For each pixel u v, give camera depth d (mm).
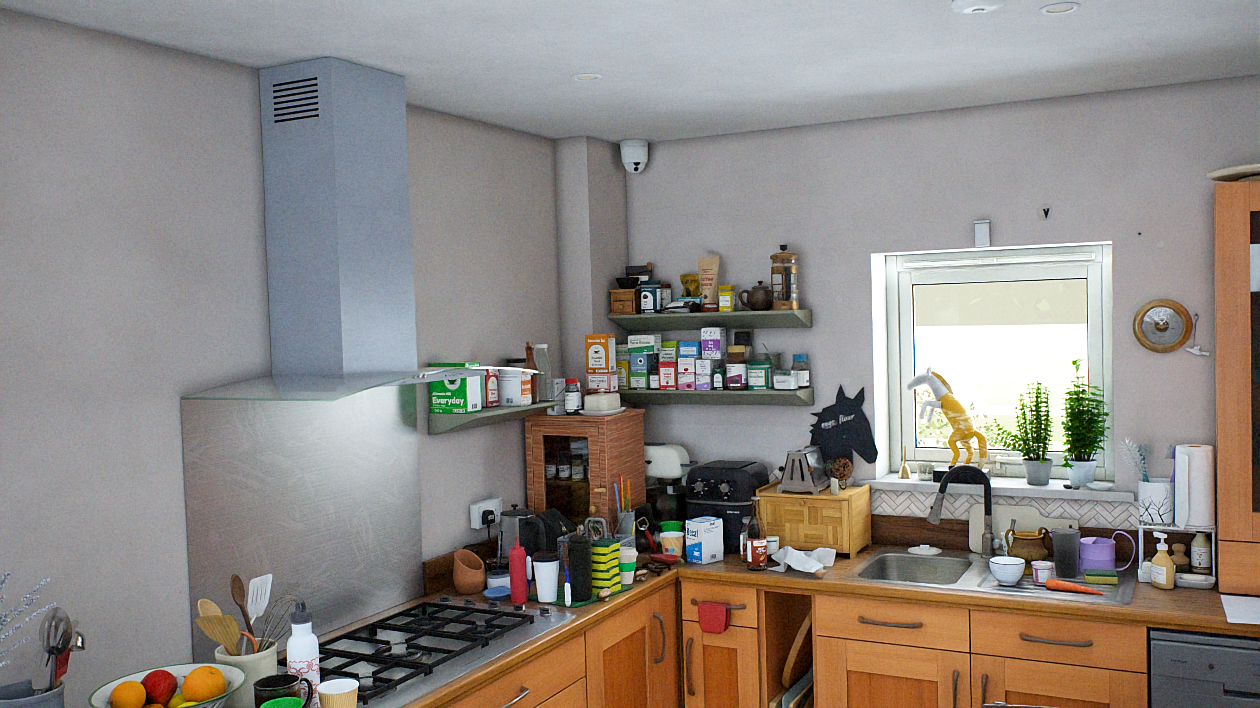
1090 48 2976
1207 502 3382
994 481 3936
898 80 3325
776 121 3993
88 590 2458
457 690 2646
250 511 2873
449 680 2671
